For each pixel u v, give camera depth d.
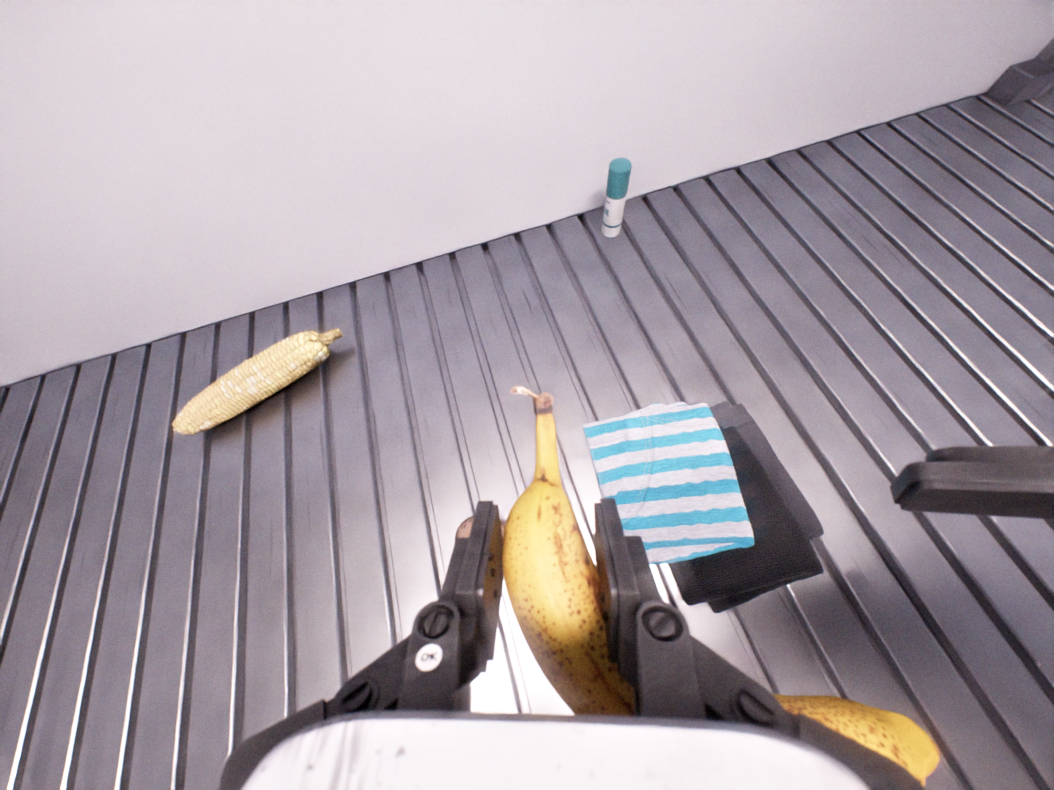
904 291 0.431
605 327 0.450
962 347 0.396
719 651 0.307
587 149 0.454
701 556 0.325
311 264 0.480
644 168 0.501
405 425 0.421
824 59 0.442
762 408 0.389
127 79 0.293
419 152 0.401
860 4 0.401
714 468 0.340
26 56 0.268
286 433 0.437
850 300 0.442
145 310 0.468
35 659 0.356
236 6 0.277
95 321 0.461
